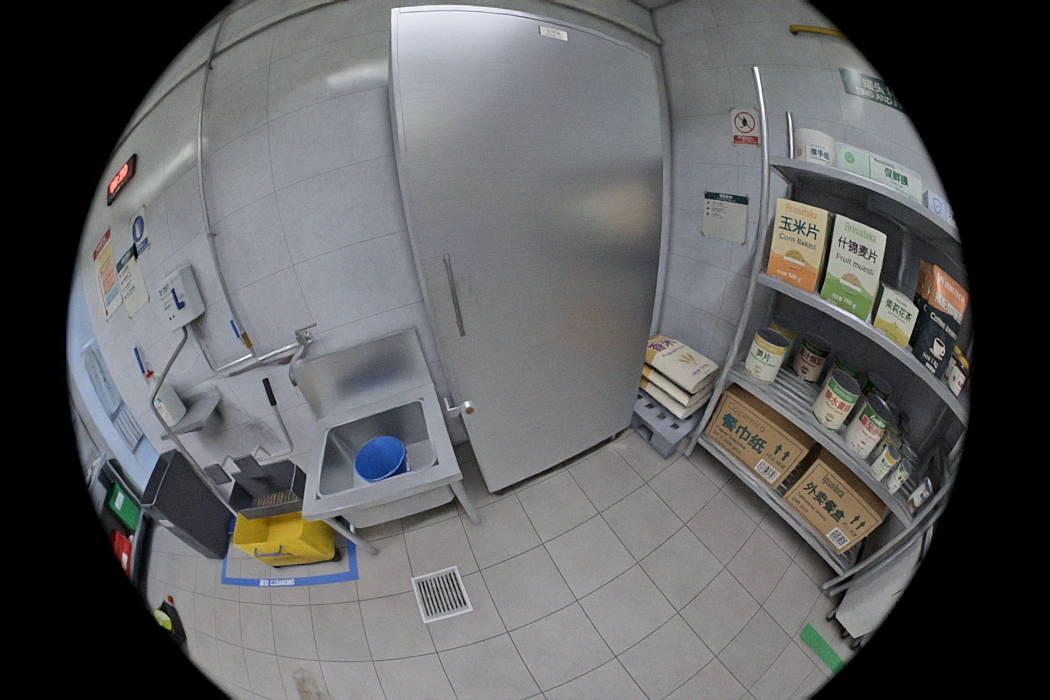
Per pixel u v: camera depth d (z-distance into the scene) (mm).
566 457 1175
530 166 534
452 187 493
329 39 335
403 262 940
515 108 448
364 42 415
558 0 489
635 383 1135
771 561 592
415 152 424
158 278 373
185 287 450
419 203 482
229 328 680
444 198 498
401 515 876
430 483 764
